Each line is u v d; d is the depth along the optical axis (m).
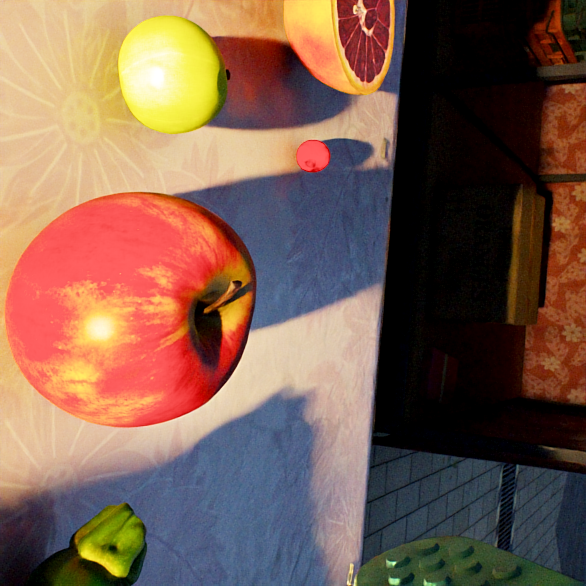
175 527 0.281
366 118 0.408
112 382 0.178
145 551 0.219
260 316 0.325
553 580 0.075
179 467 0.281
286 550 0.358
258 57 0.311
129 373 0.177
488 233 2.221
